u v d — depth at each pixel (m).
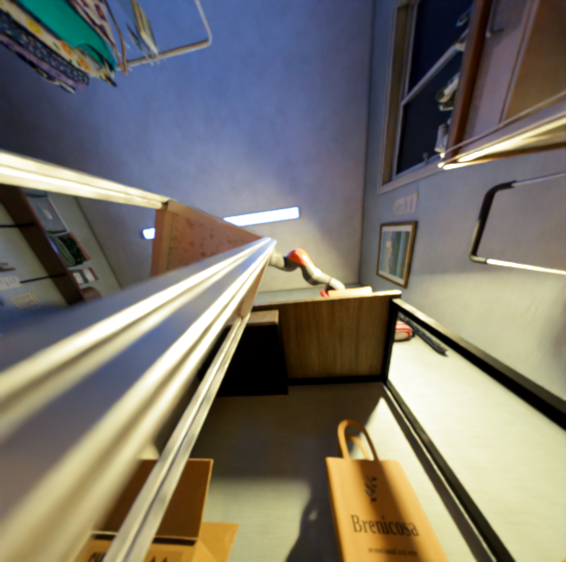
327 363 0.863
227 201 2.056
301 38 1.517
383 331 0.771
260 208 2.063
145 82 1.694
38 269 1.769
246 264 0.155
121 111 1.792
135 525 0.176
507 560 0.377
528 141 0.439
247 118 1.750
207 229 0.530
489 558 0.415
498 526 0.455
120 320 0.050
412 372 0.927
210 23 1.517
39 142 1.946
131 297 0.060
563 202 0.567
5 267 1.565
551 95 0.380
